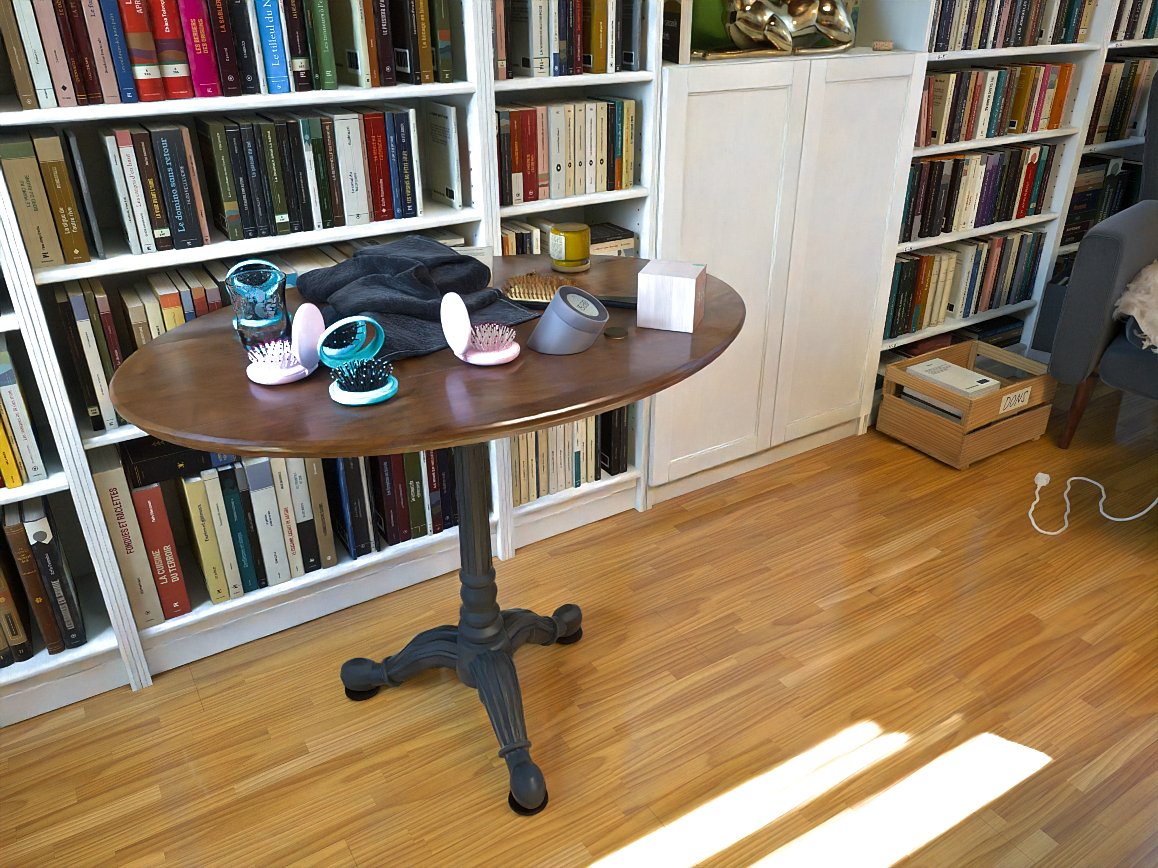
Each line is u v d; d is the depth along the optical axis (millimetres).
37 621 1577
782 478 2414
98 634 1663
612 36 1728
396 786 1493
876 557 2081
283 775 1515
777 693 1684
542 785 1423
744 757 1546
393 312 1275
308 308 1099
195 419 1034
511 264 1598
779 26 1982
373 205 1625
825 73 2001
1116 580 1997
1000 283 2785
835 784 1493
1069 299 2362
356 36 1501
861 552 2099
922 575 2017
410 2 1506
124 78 1328
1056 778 1502
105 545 1560
